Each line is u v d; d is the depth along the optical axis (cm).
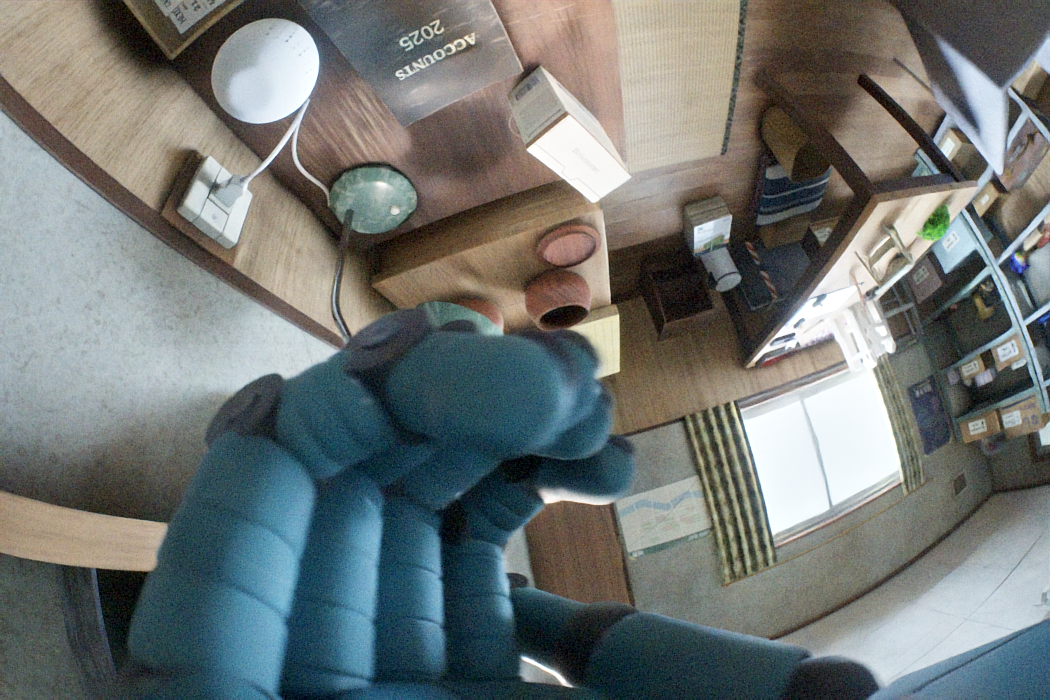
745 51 89.0
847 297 125.0
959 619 47.8
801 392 194.1
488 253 62.0
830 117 112.4
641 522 188.3
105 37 11.9
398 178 48.7
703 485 181.7
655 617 5.5
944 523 117.5
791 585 148.1
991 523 79.7
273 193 43.0
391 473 5.6
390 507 6.4
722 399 199.9
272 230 42.1
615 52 36.7
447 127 44.3
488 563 7.2
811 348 192.8
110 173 17.6
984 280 98.6
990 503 96.2
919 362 161.7
